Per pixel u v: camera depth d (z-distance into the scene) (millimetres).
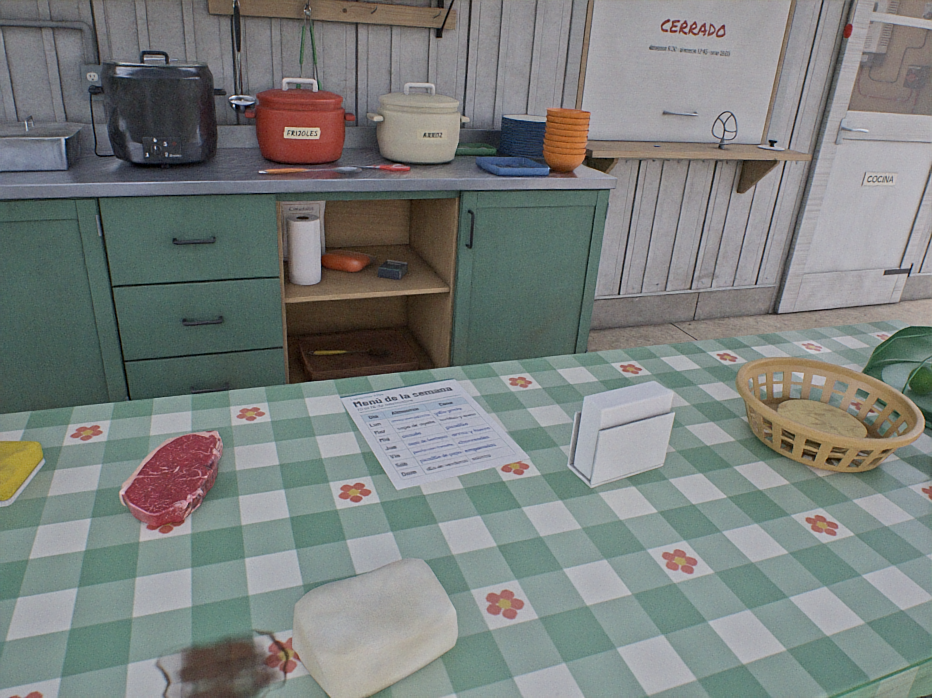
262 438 1031
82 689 623
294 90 2253
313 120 2181
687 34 2970
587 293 2609
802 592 802
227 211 2029
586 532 881
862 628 755
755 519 926
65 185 1832
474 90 2753
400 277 2483
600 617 750
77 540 802
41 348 2002
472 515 898
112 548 795
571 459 1009
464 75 2713
